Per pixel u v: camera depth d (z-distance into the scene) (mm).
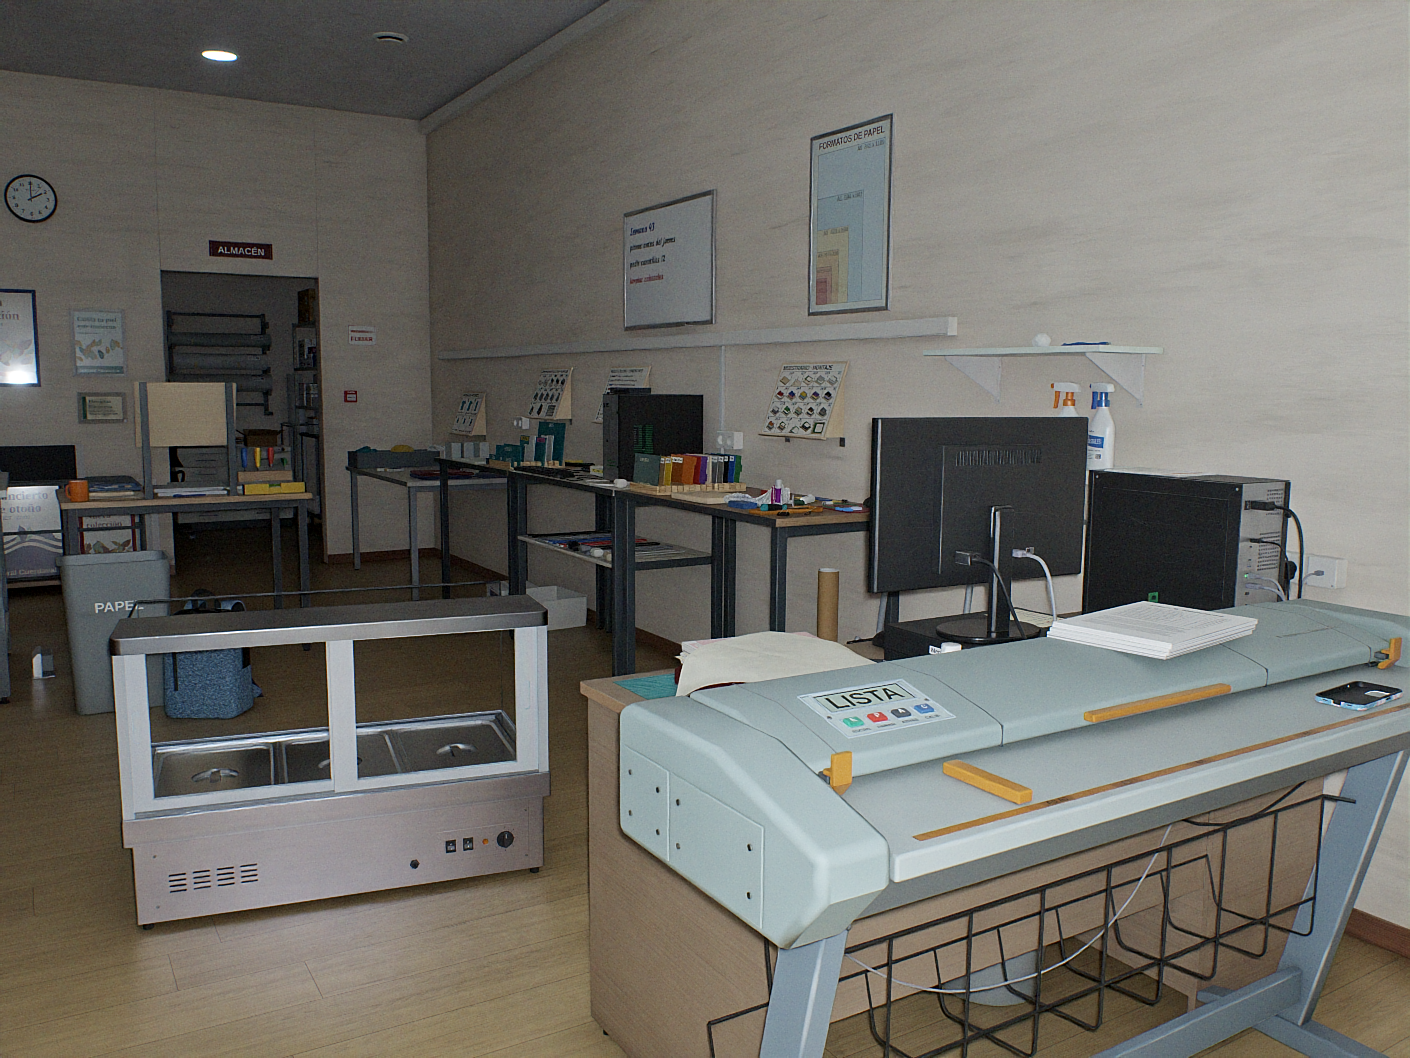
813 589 4659
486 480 7126
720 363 5130
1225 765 1474
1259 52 2872
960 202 3814
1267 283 2897
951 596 3967
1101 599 2834
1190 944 2389
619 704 2167
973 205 3763
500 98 7215
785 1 4579
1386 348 2651
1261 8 2859
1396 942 2696
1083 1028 2385
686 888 2007
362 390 8472
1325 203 2753
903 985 1922
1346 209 2710
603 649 5809
